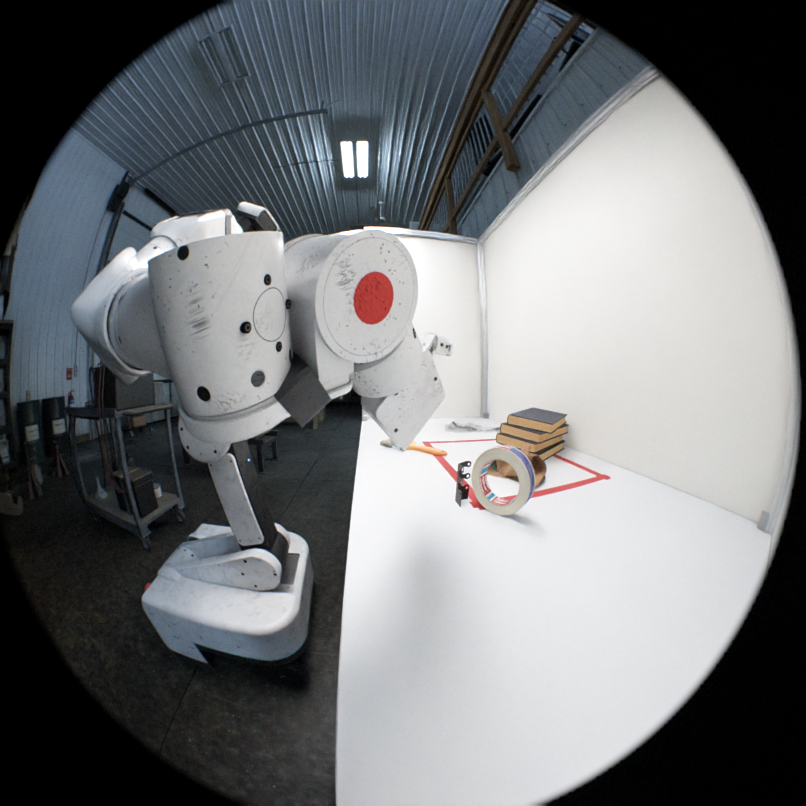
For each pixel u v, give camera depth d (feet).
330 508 6.011
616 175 1.095
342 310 0.417
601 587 0.560
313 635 2.366
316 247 0.405
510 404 3.758
